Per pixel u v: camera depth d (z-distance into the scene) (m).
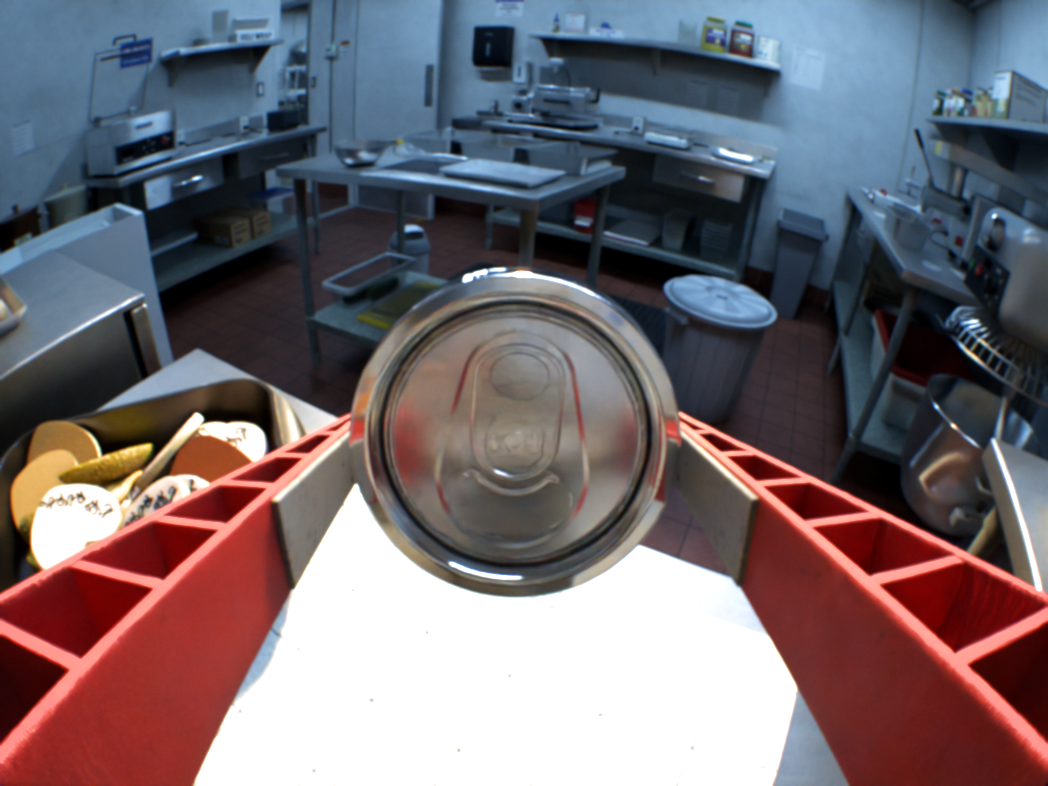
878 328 1.984
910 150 2.598
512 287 0.092
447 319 0.094
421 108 3.755
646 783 0.238
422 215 4.236
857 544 0.060
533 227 1.477
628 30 3.084
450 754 0.249
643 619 0.339
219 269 3.208
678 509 1.712
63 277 0.634
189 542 0.057
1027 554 0.398
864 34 2.362
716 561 1.527
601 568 0.097
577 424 0.099
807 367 2.626
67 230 1.372
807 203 3.141
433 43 3.426
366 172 1.589
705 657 0.313
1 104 1.362
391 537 0.096
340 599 0.330
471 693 0.285
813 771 0.236
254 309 2.711
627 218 3.806
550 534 0.101
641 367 0.094
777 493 0.075
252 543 0.061
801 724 0.267
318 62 4.252
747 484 0.075
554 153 1.691
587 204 3.385
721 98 3.060
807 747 0.251
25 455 0.321
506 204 1.414
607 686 0.295
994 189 1.376
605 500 0.100
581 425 0.099
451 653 0.308
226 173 2.649
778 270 3.005
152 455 0.387
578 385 0.098
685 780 0.239
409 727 0.261
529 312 0.098
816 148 2.930
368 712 0.265
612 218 3.727
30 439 0.326
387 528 0.095
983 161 1.250
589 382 0.098
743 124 3.088
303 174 1.688
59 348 0.469
